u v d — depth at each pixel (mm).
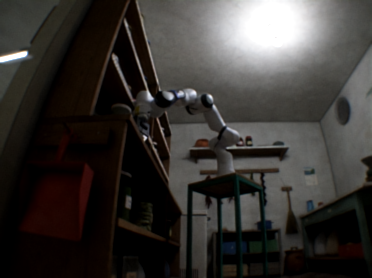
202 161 3815
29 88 739
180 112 3878
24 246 583
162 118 2500
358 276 1761
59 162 599
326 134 3723
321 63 2710
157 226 1467
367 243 1631
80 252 573
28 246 582
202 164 3791
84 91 846
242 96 3454
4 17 2057
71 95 844
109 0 1183
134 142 914
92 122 773
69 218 561
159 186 1460
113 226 617
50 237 595
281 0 1992
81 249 577
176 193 3600
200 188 1579
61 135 727
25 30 2252
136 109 1233
